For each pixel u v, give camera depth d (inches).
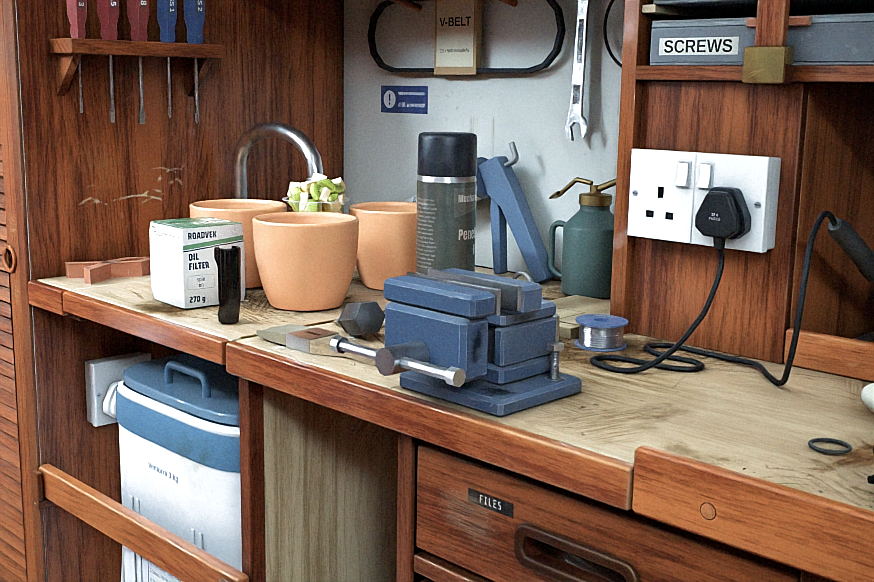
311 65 63.60
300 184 50.95
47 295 51.47
